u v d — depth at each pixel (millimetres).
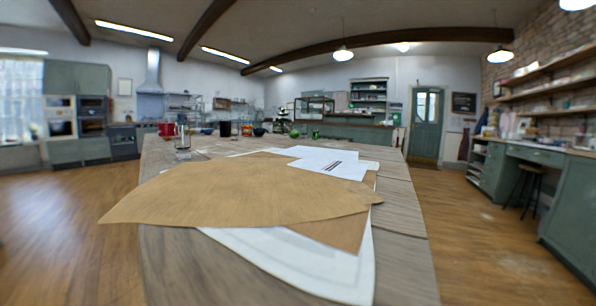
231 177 245
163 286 53
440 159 2982
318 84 4737
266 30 2639
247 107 5601
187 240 97
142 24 1605
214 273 75
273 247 108
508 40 1154
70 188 771
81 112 1268
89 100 1513
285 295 68
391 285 71
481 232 795
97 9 857
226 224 127
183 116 1996
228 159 361
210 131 962
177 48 2808
